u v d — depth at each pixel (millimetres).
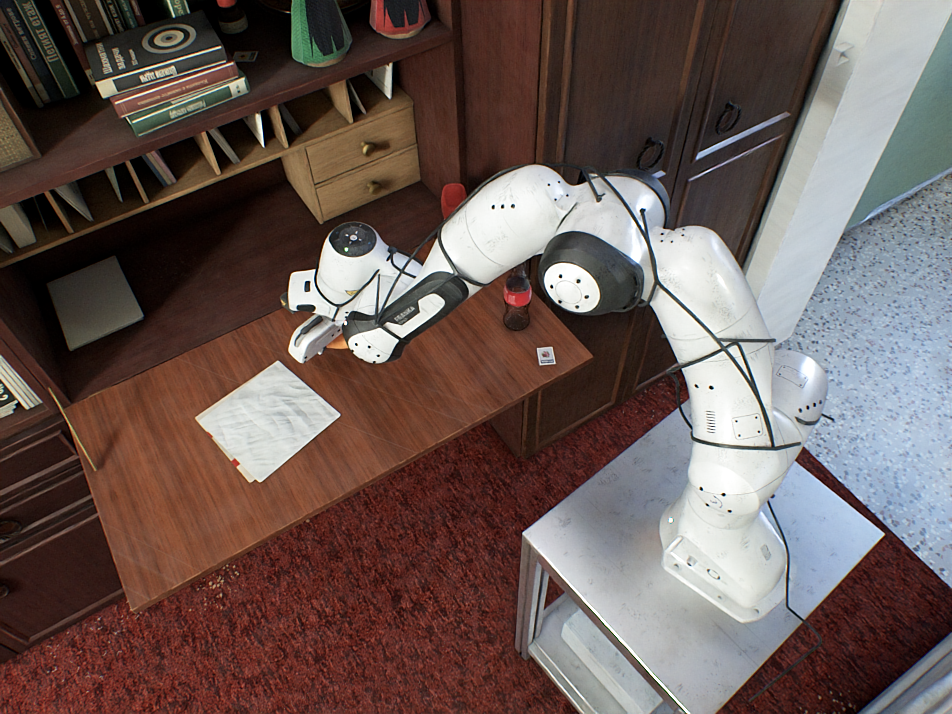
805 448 2097
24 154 1066
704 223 1684
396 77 1560
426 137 1566
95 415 1344
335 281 1121
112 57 1080
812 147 1599
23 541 1514
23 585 1610
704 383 871
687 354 861
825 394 953
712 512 1050
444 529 1992
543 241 895
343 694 1746
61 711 1743
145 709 1740
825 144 1580
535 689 1736
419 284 977
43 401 1322
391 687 1751
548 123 1180
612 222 819
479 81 1292
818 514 1227
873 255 2544
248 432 1306
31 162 1080
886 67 1493
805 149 1617
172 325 1469
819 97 1526
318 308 1196
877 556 1896
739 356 838
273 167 1690
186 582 1150
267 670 1786
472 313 1457
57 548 1587
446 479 2084
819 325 2366
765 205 1814
